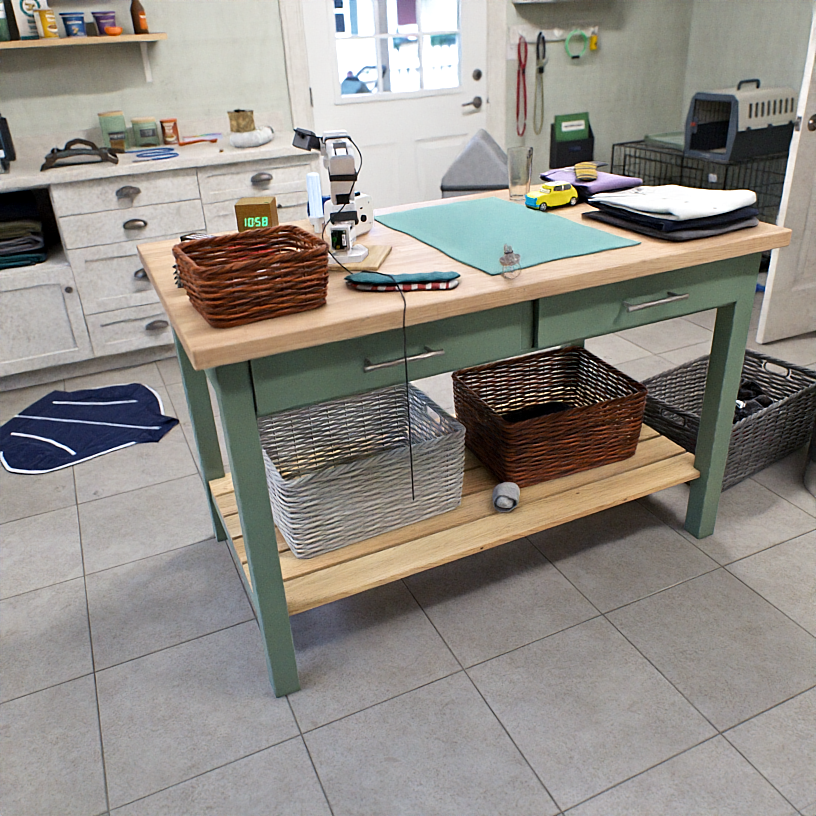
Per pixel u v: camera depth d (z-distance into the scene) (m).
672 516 2.283
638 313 1.711
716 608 1.930
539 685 1.736
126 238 3.201
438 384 3.175
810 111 2.921
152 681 1.802
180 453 2.762
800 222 3.145
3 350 3.185
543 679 1.751
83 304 3.237
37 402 3.185
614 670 1.765
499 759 1.569
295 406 1.457
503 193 2.256
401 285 1.496
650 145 4.452
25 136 3.372
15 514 2.459
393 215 2.051
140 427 2.939
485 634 1.887
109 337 3.347
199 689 1.773
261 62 3.673
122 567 2.191
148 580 2.133
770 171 4.268
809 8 3.882
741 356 1.928
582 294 1.620
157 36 3.229
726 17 4.353
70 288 3.160
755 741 1.579
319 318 1.382
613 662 1.787
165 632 1.946
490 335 1.563
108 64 3.409
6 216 3.109
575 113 4.494
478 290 1.480
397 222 1.981
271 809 1.494
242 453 1.439
